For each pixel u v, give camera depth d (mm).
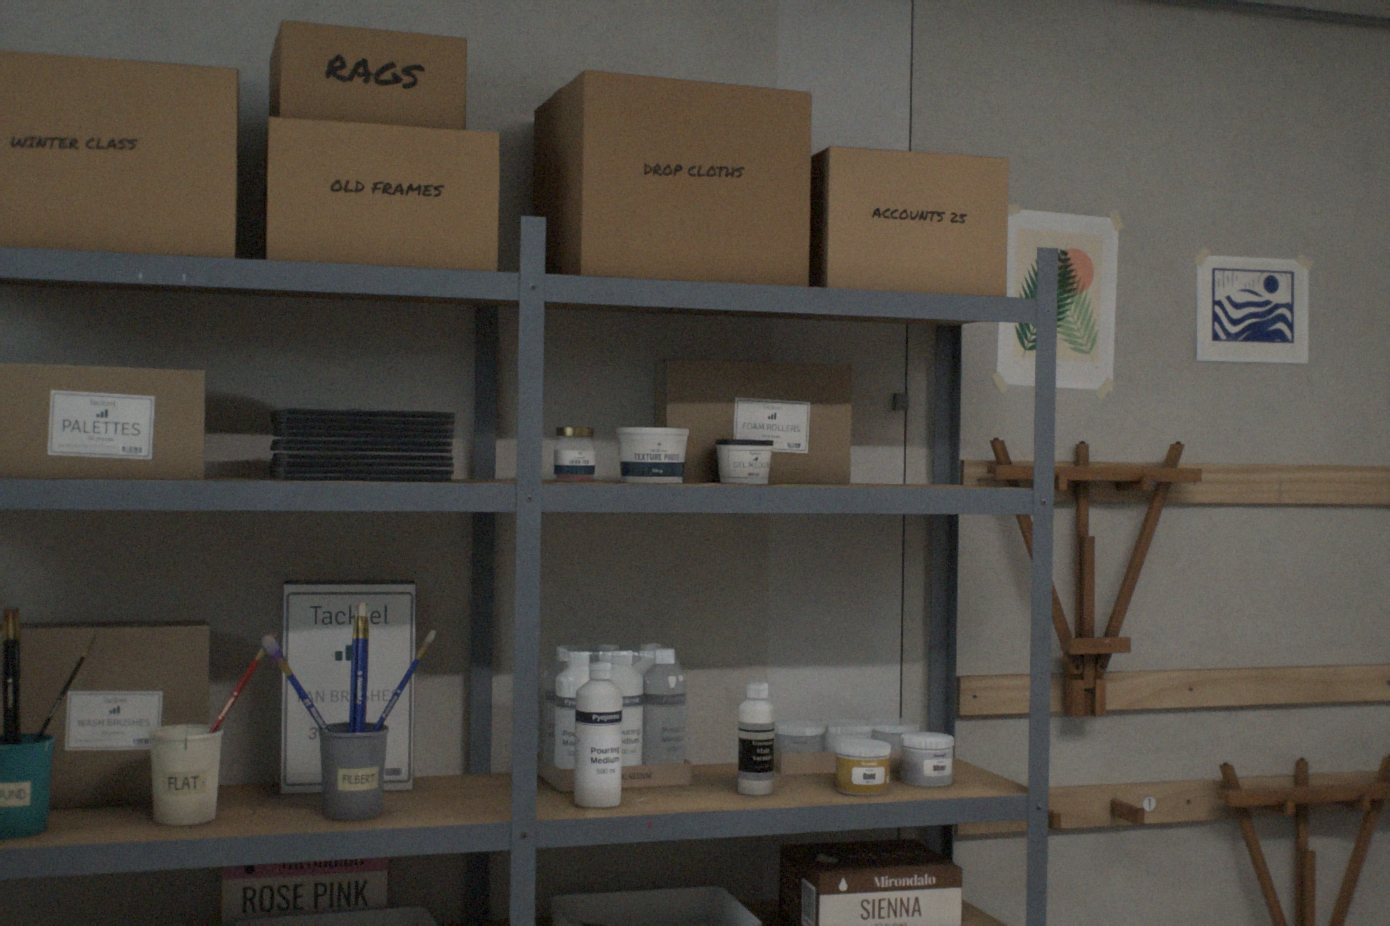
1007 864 2972
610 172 2370
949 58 2922
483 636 2656
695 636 2788
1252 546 3123
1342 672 3167
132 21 2506
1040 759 2562
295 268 2215
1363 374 3197
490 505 2299
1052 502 2565
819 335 2851
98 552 2498
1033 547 2555
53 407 2148
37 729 2335
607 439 2738
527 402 2311
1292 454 3149
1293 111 3142
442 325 2653
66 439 2154
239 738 2563
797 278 2471
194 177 2197
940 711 2904
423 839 2275
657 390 2704
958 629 2938
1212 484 3074
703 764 2764
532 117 2695
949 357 2902
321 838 2233
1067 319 2997
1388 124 3209
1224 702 3087
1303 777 3121
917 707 2915
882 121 2884
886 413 2891
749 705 2522
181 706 2404
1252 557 3124
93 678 2361
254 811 2350
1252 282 3116
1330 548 3177
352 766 2296
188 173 2194
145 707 2386
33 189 2142
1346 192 3181
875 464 2886
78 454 2160
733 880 2813
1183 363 3074
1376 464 3208
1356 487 3173
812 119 2844
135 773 2382
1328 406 3173
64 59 2151
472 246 2312
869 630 2885
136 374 2185
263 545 2572
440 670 2657
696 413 2656
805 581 2848
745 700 2542
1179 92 3065
